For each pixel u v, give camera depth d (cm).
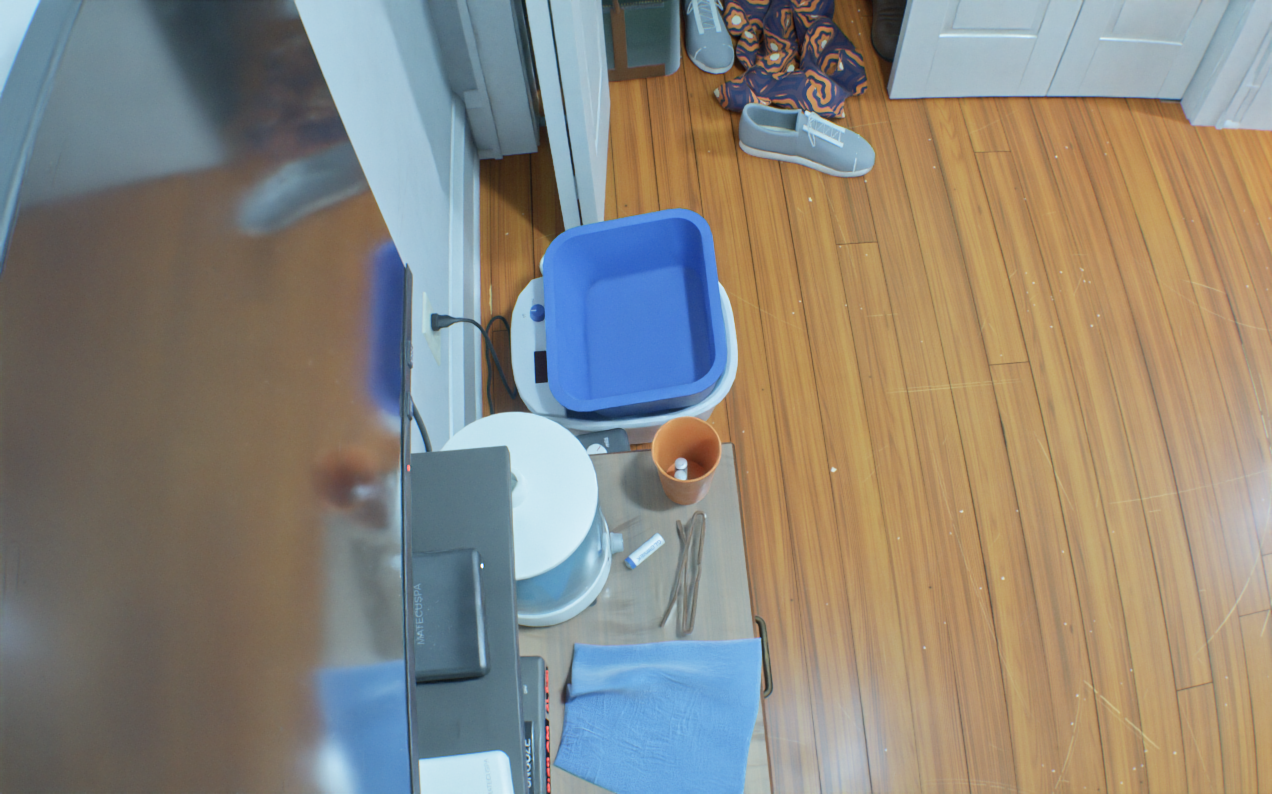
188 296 32.4
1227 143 221.0
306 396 44.8
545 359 181.3
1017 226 211.1
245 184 38.3
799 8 226.0
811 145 210.5
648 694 114.4
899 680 176.5
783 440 193.7
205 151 34.2
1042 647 178.0
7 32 42.5
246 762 32.9
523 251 209.6
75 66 23.9
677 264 188.7
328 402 48.1
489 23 182.0
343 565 48.0
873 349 200.5
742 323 202.9
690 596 120.1
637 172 216.5
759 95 220.7
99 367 25.8
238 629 34.1
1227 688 173.3
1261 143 221.5
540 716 109.4
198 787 28.6
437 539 83.6
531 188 215.4
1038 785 168.5
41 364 22.5
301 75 46.0
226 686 32.3
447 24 183.2
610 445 168.5
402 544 60.4
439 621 78.6
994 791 168.5
